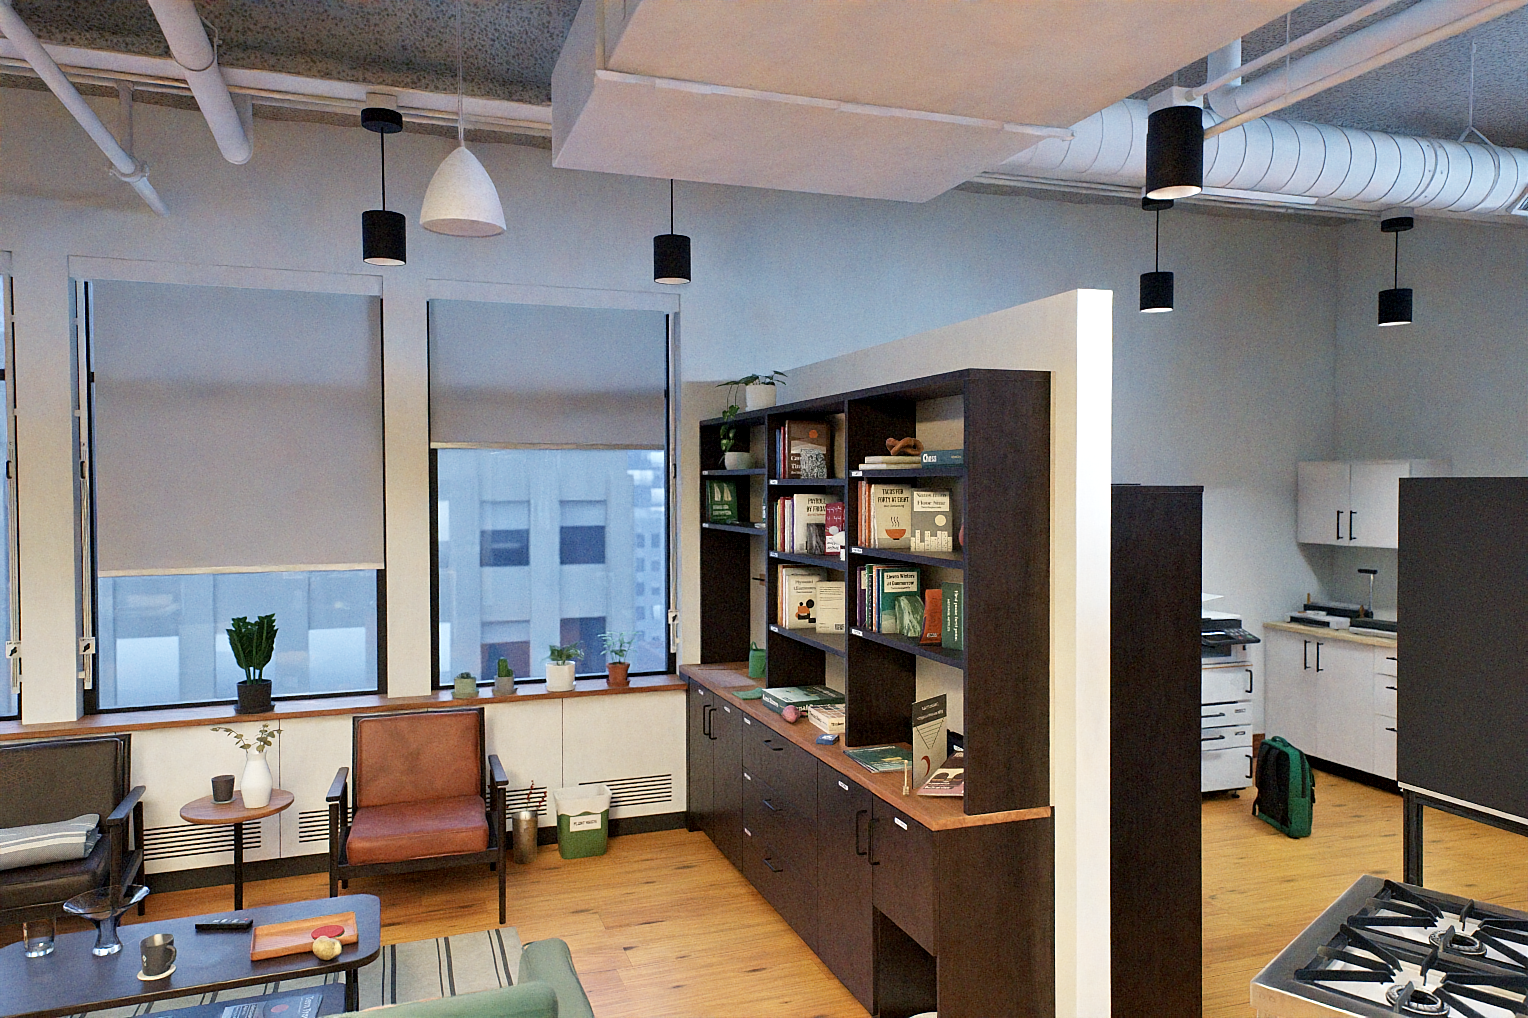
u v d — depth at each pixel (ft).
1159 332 22.107
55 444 15.557
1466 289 20.938
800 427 15.050
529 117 12.942
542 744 17.514
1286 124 12.417
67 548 15.635
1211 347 22.565
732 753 15.938
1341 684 21.360
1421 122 16.901
